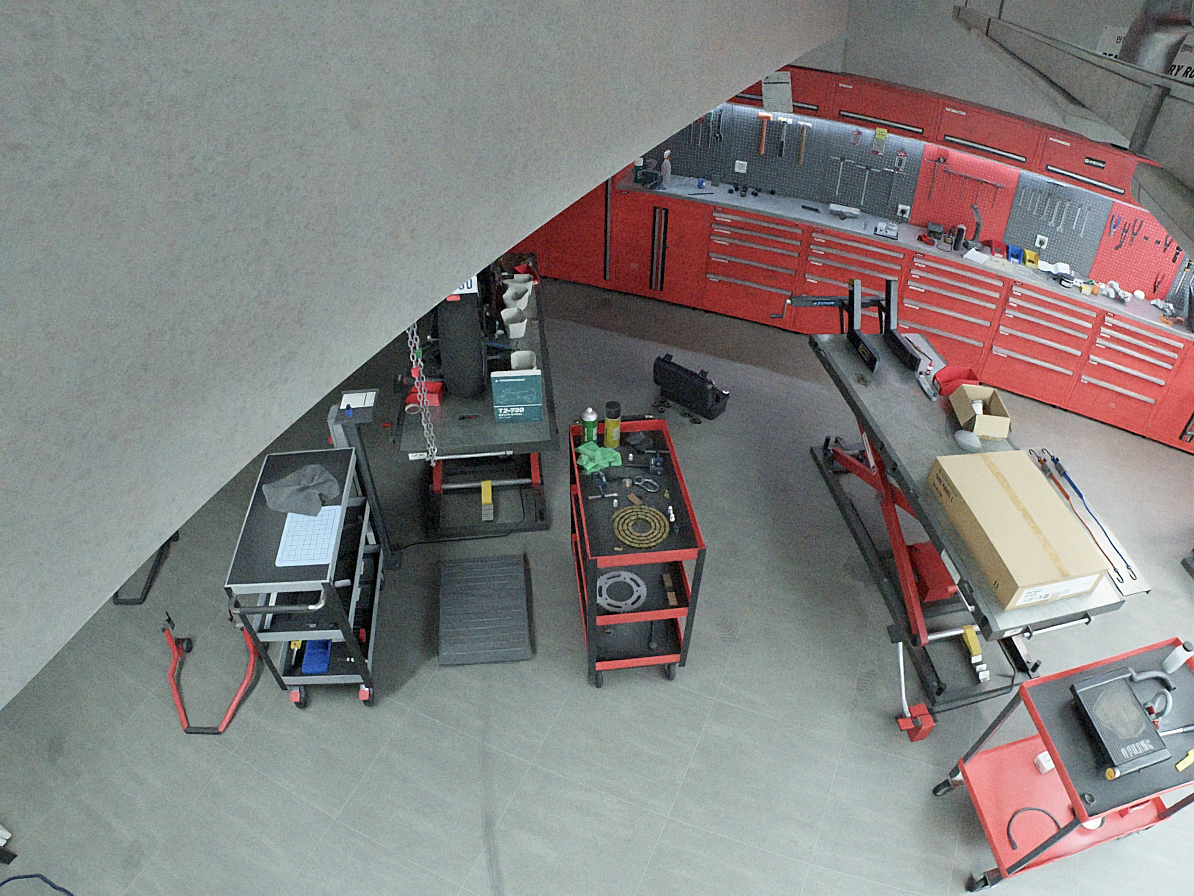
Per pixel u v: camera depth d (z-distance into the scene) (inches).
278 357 22.61
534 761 109.13
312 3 18.13
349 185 23.17
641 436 115.38
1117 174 146.27
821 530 149.82
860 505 155.90
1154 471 167.71
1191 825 93.22
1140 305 165.47
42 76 11.85
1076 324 170.13
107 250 14.97
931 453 125.29
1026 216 174.29
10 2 11.03
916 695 118.05
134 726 106.93
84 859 87.33
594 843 98.69
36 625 15.36
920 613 124.47
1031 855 76.87
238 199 18.72
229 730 109.06
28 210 12.53
